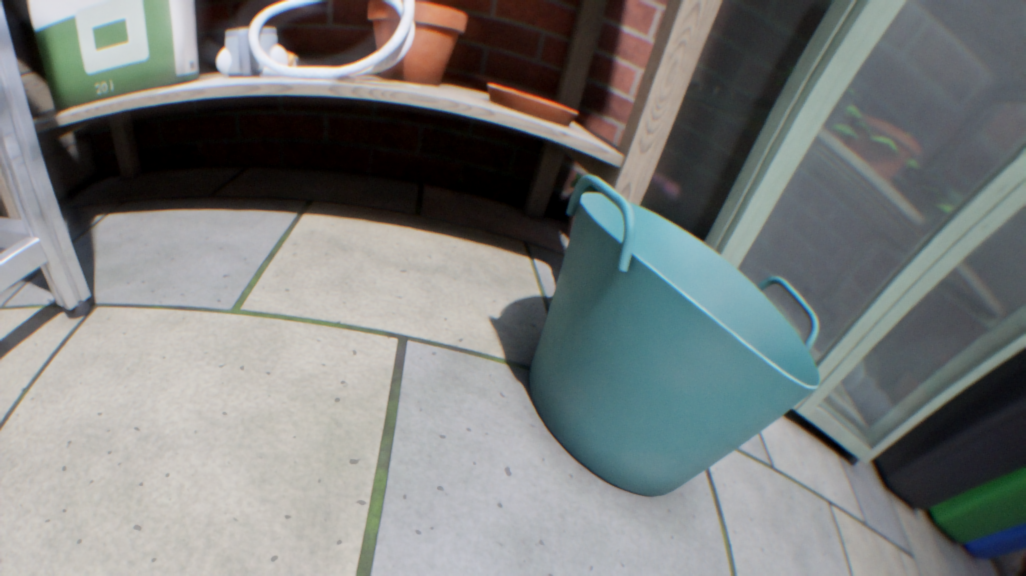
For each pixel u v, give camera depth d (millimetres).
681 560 340
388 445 399
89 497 364
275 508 361
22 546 338
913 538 361
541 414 417
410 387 435
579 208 266
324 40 524
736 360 191
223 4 452
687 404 250
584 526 358
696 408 247
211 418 409
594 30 316
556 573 335
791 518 371
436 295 530
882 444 350
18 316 523
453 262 586
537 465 390
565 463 393
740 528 360
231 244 599
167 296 522
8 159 282
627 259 218
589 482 383
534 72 473
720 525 364
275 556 340
